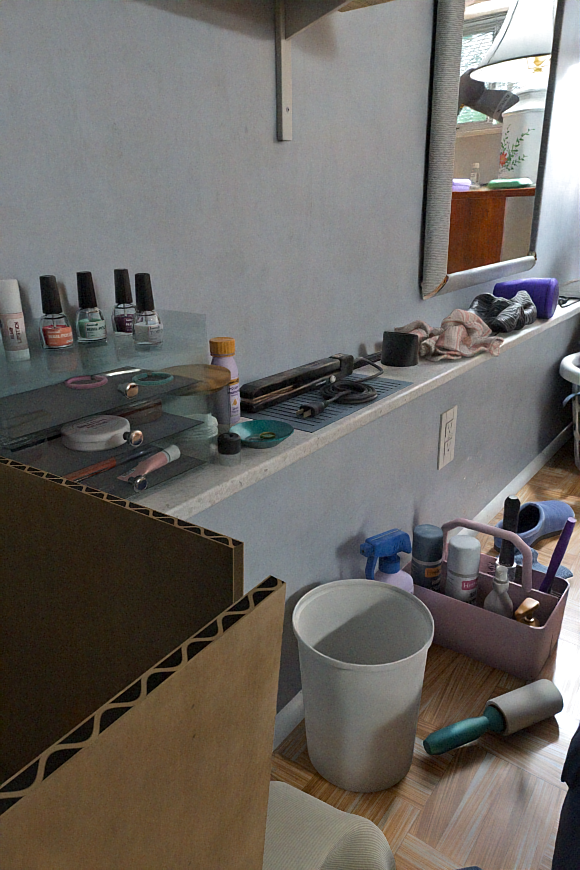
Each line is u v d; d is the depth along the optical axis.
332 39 1.007
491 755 0.880
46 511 0.161
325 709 0.794
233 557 0.126
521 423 1.648
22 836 0.071
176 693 0.088
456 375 1.177
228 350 0.854
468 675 1.025
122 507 0.143
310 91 0.987
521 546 1.025
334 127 1.053
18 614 0.179
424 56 1.241
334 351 1.182
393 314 1.339
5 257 0.651
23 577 0.174
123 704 0.082
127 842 0.089
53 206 0.683
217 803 0.109
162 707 0.086
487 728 0.891
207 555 0.129
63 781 0.074
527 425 1.697
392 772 0.823
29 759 0.191
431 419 1.176
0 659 0.190
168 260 0.822
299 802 0.681
